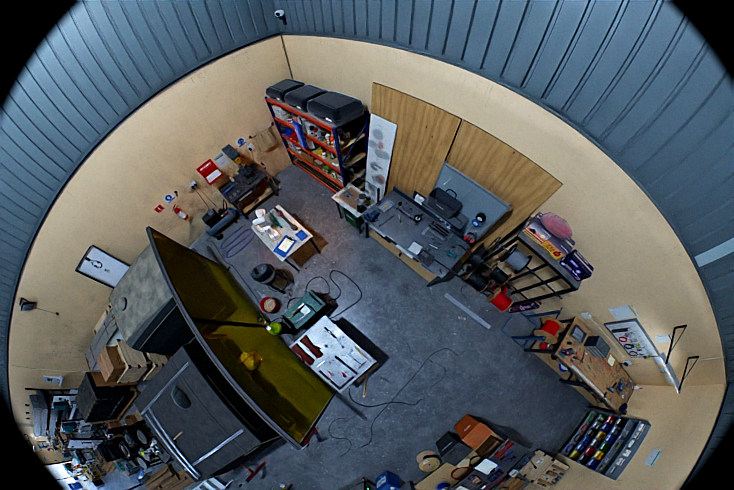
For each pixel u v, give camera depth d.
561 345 2.356
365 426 2.832
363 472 2.458
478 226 2.549
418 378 3.148
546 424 2.619
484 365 3.189
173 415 1.602
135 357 2.203
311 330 2.701
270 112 3.335
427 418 2.873
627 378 2.041
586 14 0.377
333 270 3.815
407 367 3.221
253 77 2.534
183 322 2.458
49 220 1.036
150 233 1.923
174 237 3.533
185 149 2.615
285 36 2.171
